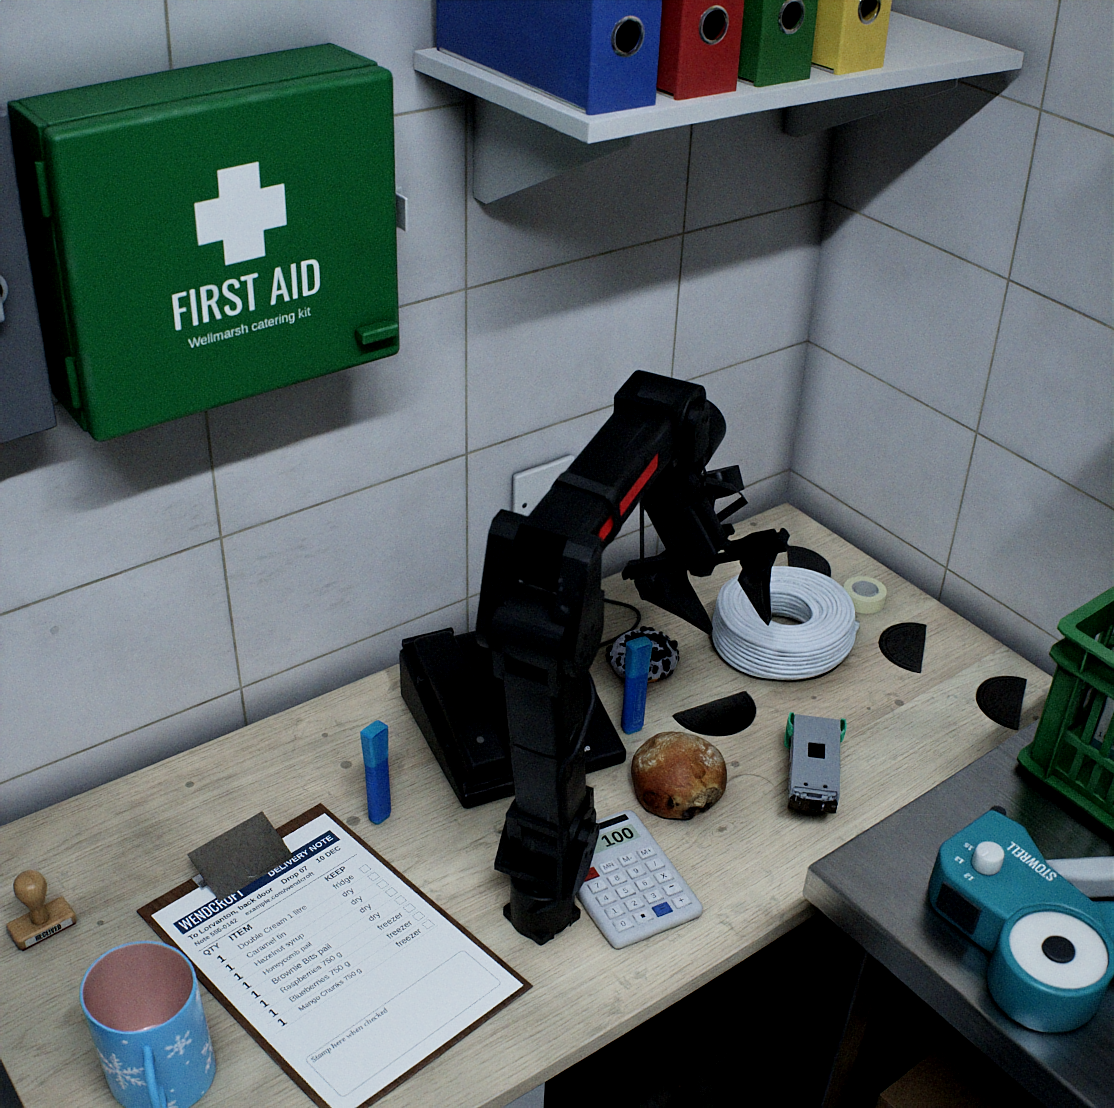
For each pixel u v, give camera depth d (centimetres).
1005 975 102.5
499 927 129.1
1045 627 163.3
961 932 110.7
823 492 188.7
